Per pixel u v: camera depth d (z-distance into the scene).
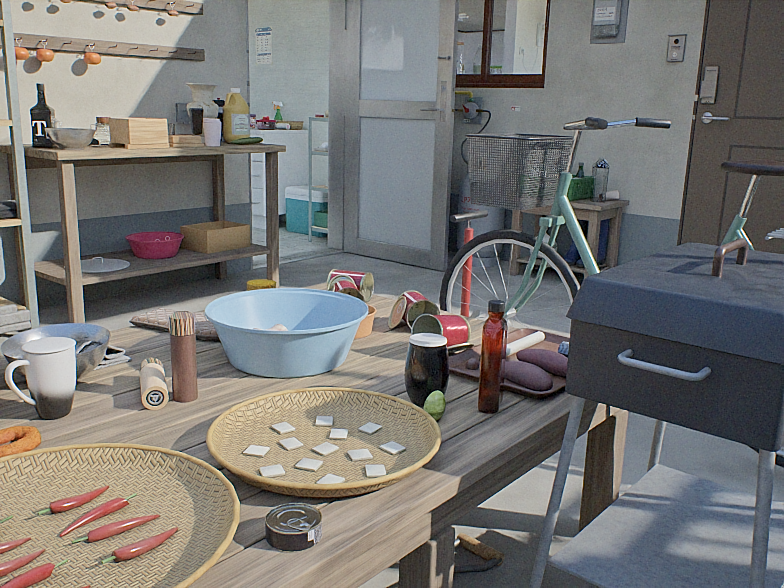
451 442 1.320
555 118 4.776
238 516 0.988
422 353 1.428
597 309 1.217
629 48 4.401
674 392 1.159
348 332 1.624
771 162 2.046
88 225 3.819
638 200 4.518
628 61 4.417
